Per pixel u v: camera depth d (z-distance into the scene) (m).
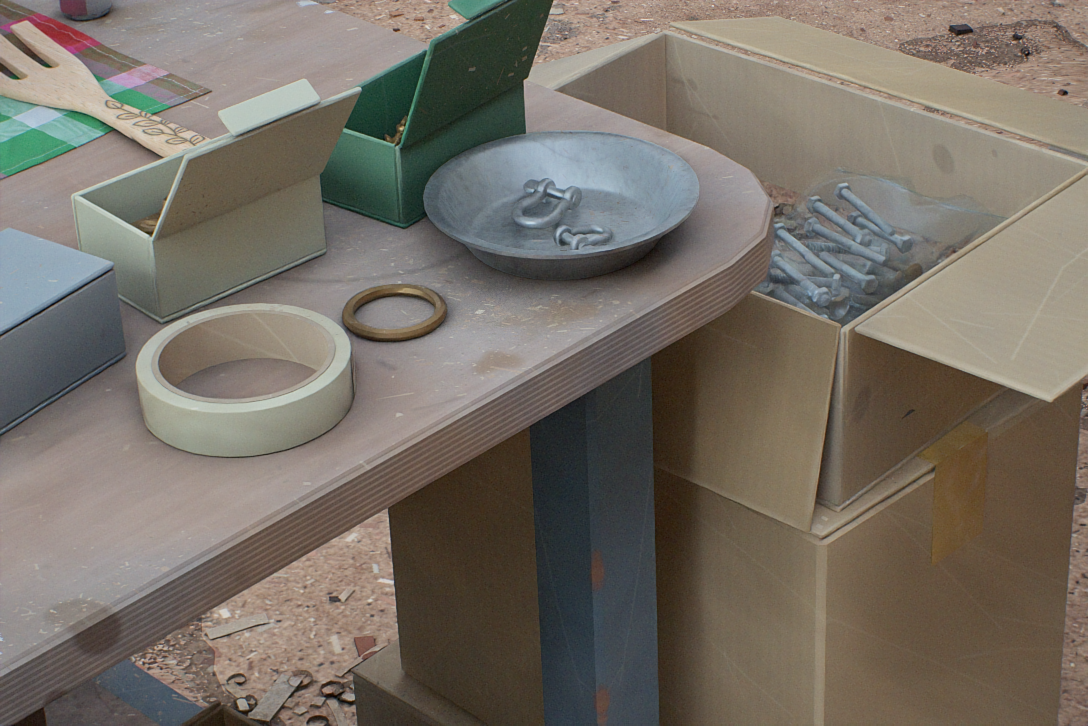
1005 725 1.652
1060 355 1.353
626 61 1.712
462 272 1.282
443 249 1.303
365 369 1.206
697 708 1.575
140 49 1.531
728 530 1.487
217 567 1.090
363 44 1.524
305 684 2.245
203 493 1.122
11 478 1.139
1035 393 1.323
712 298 1.281
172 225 1.221
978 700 1.616
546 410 1.216
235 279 1.270
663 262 1.283
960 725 1.611
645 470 1.402
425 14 3.494
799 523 1.433
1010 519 1.566
